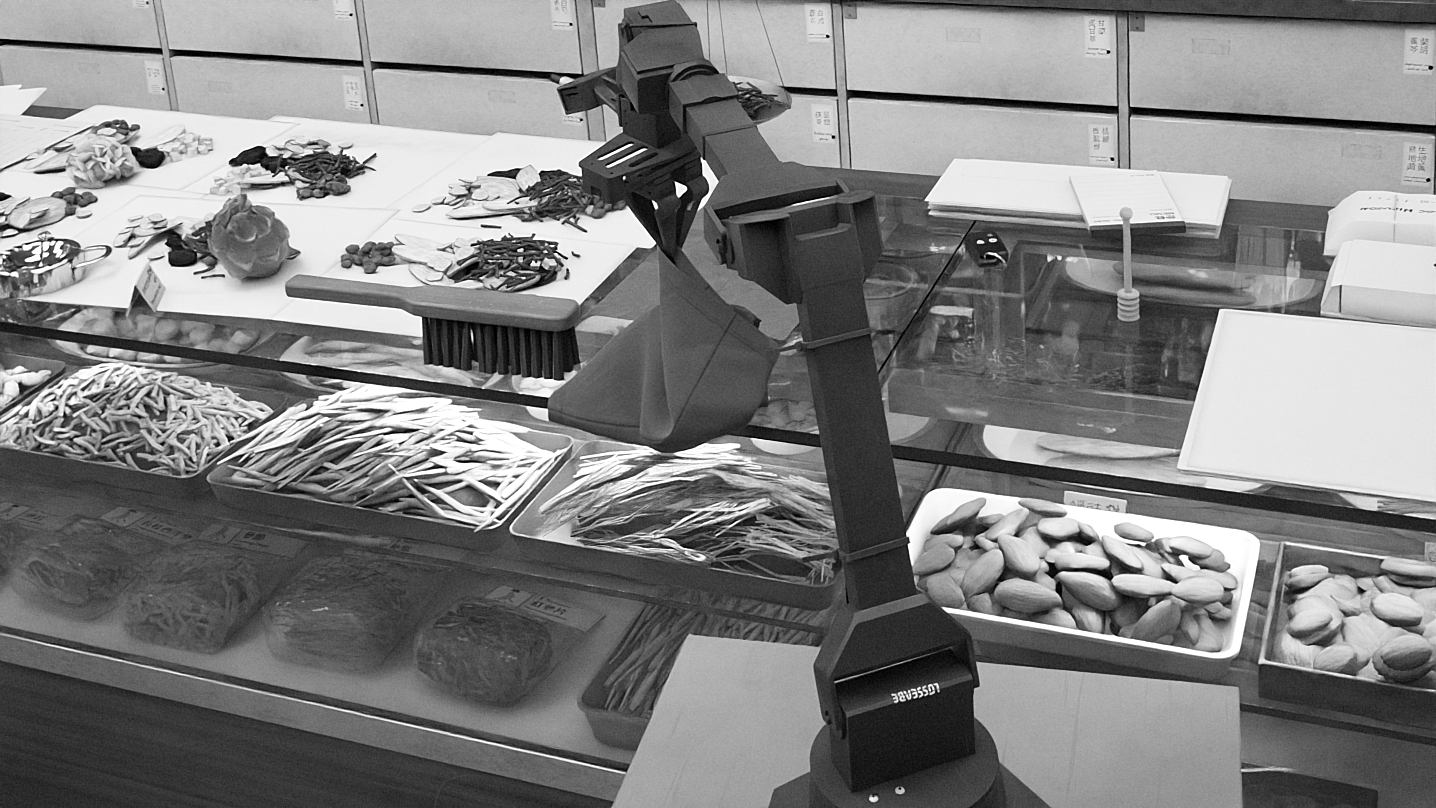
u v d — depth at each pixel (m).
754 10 3.125
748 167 1.263
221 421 1.912
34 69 3.805
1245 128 2.856
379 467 1.760
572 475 1.808
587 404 1.566
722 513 1.658
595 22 3.252
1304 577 1.531
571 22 3.270
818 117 3.136
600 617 1.931
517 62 3.340
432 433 1.780
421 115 3.458
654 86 1.366
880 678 1.145
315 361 2.070
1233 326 1.616
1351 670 1.423
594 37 3.264
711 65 1.371
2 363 2.141
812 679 1.368
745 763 1.283
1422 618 1.453
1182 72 2.869
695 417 1.492
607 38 3.252
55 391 1.954
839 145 3.139
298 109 3.567
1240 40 2.819
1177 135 2.901
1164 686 1.331
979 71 3.000
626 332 1.581
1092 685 1.338
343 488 1.767
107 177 2.183
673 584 1.637
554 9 3.276
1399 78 2.744
